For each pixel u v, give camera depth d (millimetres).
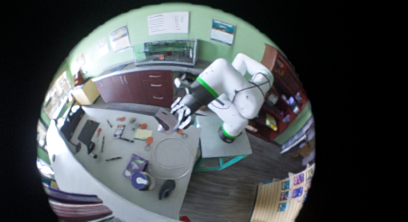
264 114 1321
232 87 226
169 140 556
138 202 415
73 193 101
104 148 537
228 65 197
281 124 1071
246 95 212
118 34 549
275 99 803
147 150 532
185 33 658
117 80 1289
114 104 1998
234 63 374
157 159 512
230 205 1114
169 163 503
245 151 638
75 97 1789
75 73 1116
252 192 1154
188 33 647
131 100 1768
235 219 994
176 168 492
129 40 765
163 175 478
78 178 249
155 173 481
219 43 668
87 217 81
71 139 578
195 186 1272
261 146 1501
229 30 370
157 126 596
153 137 565
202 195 1214
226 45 651
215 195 1203
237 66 367
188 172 483
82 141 561
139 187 320
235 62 365
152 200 423
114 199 237
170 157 516
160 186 454
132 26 464
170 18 390
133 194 432
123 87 1449
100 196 234
